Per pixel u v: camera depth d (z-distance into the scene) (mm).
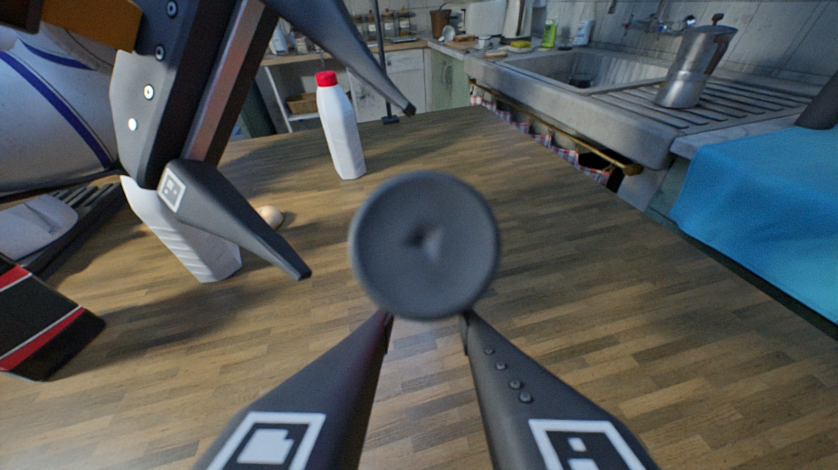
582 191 606
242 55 148
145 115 146
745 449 266
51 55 209
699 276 419
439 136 892
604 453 56
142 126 148
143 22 138
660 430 282
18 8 111
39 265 503
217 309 434
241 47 145
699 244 598
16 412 339
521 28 1528
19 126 202
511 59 1275
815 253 411
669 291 403
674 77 677
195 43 135
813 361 320
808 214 408
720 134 563
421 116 1048
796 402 292
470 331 112
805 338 340
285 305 431
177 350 386
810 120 545
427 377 336
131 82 147
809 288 423
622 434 60
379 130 969
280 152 883
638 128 639
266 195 687
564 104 842
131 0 136
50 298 362
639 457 56
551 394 72
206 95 150
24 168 210
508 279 439
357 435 71
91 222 618
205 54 141
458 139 864
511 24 1532
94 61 171
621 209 551
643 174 696
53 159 221
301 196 672
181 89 143
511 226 535
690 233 524
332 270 480
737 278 411
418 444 287
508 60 1263
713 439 273
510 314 392
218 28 138
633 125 649
